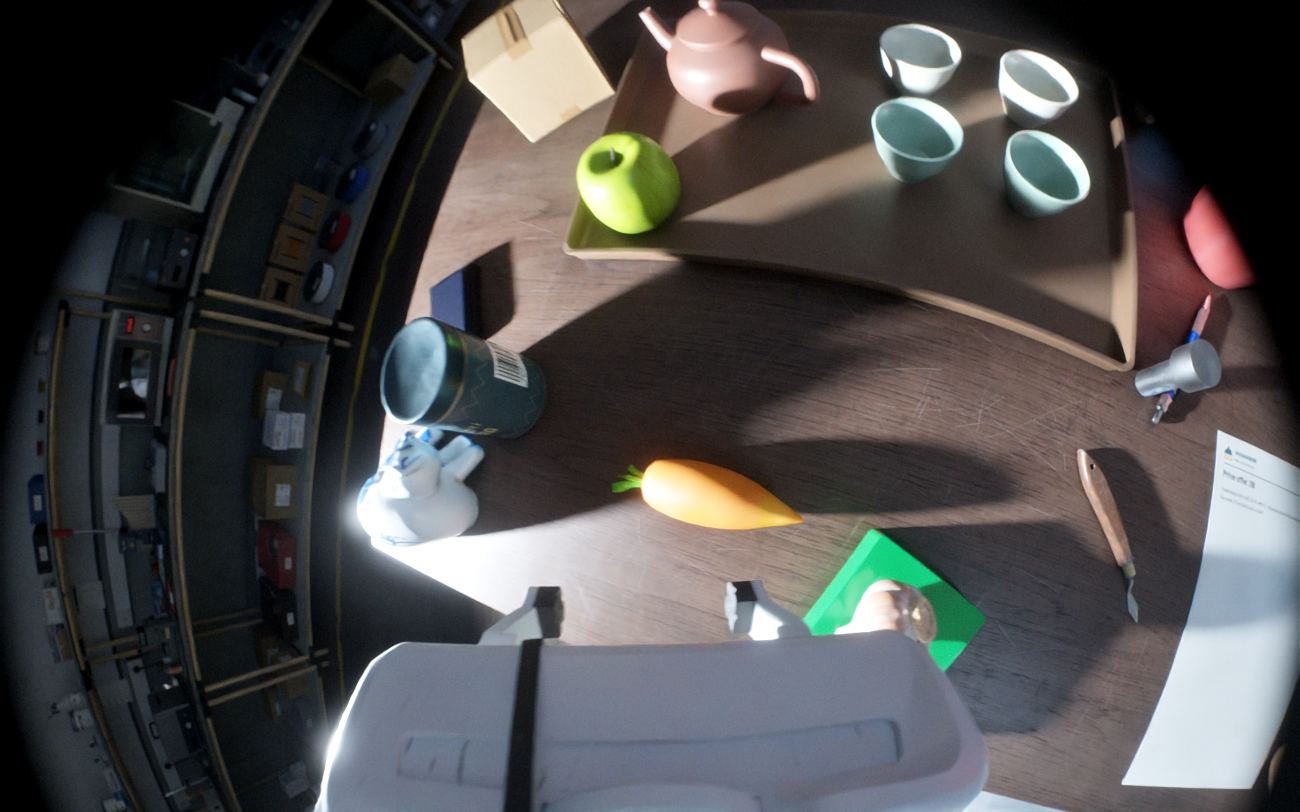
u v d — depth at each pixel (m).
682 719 0.109
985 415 0.220
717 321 0.278
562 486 0.341
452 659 0.127
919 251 0.215
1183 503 0.161
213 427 1.455
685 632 0.317
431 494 0.321
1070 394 0.193
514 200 0.327
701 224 0.267
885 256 0.224
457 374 0.240
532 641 0.136
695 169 0.260
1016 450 0.215
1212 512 0.148
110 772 0.921
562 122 0.295
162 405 0.988
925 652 0.123
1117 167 0.125
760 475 0.283
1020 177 0.145
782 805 0.084
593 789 0.081
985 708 0.239
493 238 0.340
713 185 0.258
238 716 1.871
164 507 1.011
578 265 0.312
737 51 0.172
